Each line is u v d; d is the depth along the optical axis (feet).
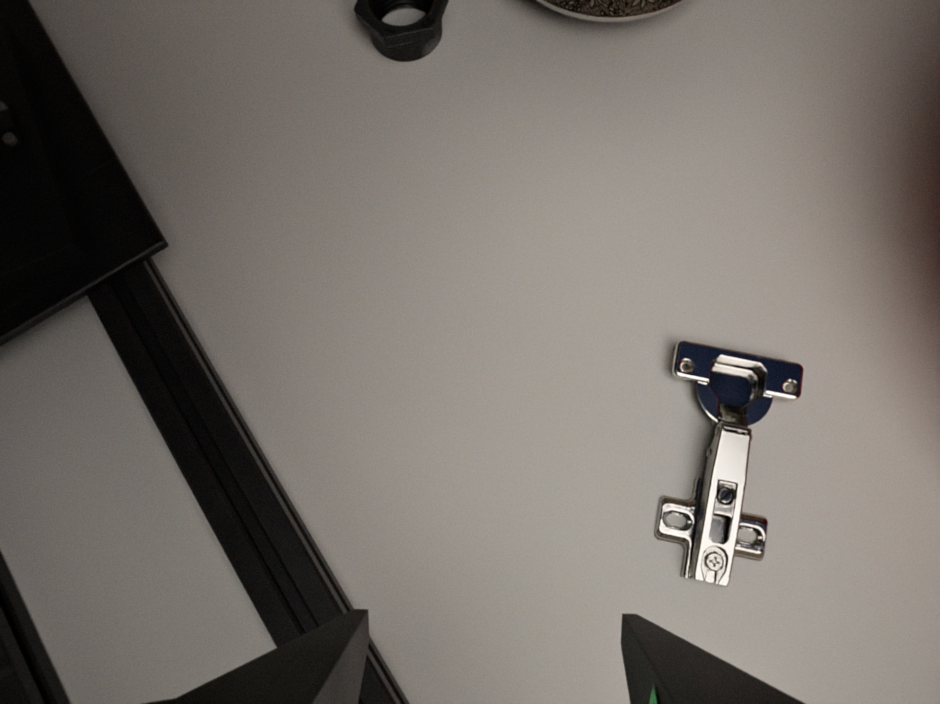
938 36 1.390
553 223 1.309
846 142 1.335
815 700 1.088
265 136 1.376
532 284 1.280
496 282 1.283
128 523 1.191
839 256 1.276
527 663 1.116
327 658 0.360
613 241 1.296
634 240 1.296
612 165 1.336
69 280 1.180
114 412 1.242
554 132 1.358
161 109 1.400
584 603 1.136
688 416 1.209
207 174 1.358
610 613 1.131
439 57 1.410
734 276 1.272
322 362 1.254
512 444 1.206
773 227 1.294
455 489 1.189
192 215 1.337
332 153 1.361
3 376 1.266
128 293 1.210
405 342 1.259
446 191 1.333
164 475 1.210
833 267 1.271
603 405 1.219
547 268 1.287
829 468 1.179
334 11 1.447
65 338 1.281
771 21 1.410
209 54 1.430
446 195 1.331
